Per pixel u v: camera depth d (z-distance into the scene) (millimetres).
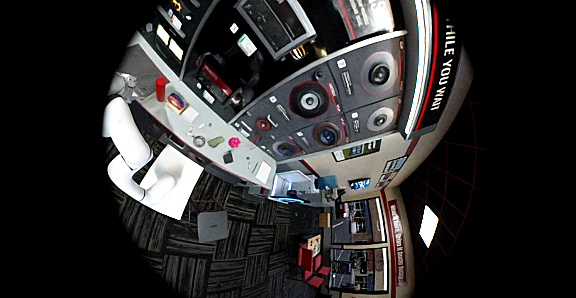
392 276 1132
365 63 357
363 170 1875
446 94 219
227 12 210
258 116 687
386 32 223
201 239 435
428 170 1306
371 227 2757
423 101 308
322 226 3429
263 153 1067
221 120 720
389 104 488
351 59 360
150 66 215
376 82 407
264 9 202
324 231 3568
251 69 438
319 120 670
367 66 365
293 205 2592
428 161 1300
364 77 410
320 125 701
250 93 549
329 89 496
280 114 661
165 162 359
